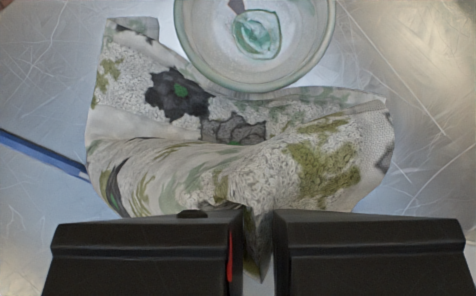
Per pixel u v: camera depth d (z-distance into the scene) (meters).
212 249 0.085
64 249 0.085
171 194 0.206
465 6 0.389
